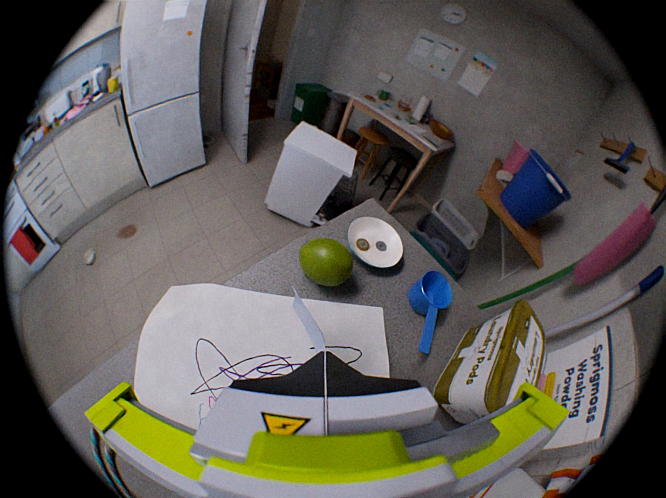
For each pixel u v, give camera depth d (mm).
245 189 1493
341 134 1747
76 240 678
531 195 548
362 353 236
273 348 210
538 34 409
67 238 613
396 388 65
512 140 1157
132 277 836
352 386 68
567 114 657
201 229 1190
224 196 1394
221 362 181
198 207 1270
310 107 2110
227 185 1461
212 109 1566
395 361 243
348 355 231
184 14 388
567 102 600
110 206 955
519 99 925
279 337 220
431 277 305
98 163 642
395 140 1968
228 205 1363
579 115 566
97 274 703
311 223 1429
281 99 2088
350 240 312
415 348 261
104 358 490
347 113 1565
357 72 1784
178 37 506
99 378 87
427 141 1258
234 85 1196
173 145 1100
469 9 665
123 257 861
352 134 2134
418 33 1121
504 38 670
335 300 270
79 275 605
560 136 804
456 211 1822
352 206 1603
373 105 1383
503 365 150
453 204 1858
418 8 930
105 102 426
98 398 68
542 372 187
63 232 553
